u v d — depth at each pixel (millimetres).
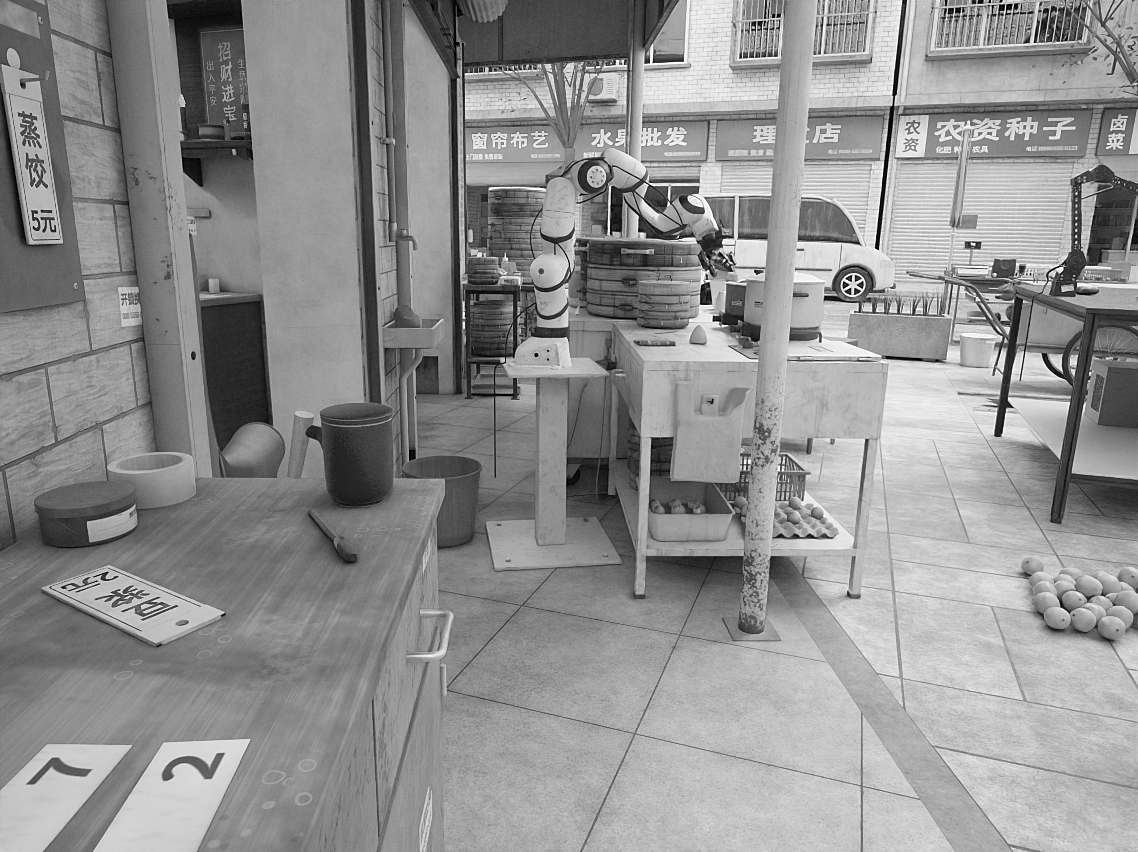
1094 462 3316
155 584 748
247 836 447
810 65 1943
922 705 1976
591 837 1525
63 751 514
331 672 614
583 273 4112
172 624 674
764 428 2157
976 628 2371
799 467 2997
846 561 2844
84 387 1020
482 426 4700
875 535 3097
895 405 5499
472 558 2810
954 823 1578
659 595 2549
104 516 846
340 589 754
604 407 3279
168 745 522
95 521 841
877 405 2396
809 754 1781
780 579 2683
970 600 2555
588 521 3148
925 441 4540
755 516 2221
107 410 1076
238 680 600
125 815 460
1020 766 1754
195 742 526
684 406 2317
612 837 1526
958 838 1539
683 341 2759
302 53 2434
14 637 657
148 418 1189
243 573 785
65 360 979
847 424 2407
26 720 548
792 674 2104
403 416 3279
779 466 3398
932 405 5520
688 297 3108
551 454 2823
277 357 2657
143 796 475
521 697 1979
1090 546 3024
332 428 944
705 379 2355
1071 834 1556
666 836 1531
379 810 706
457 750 1773
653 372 2344
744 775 1708
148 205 1126
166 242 1140
